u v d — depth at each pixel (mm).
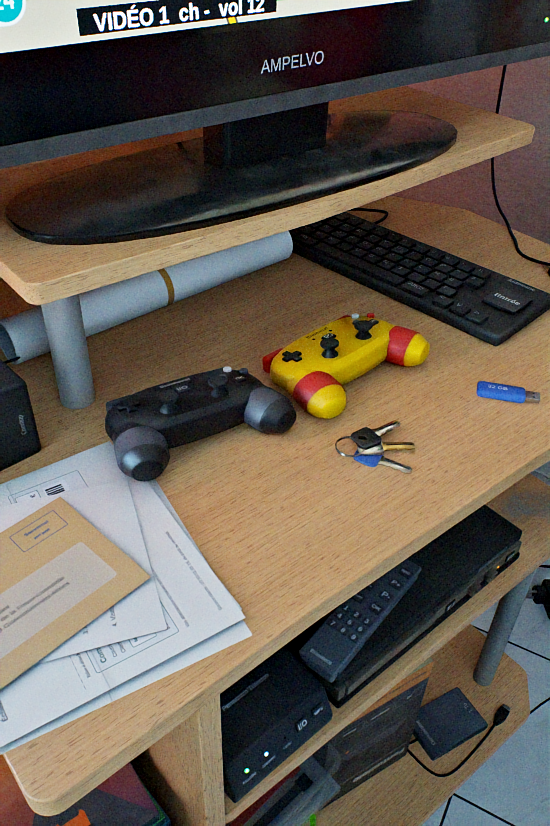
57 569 510
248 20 567
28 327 695
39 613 481
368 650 748
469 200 1539
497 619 1104
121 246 568
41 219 582
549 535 945
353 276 855
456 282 824
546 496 1001
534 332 780
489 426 655
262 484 591
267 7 570
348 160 682
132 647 468
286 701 709
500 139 786
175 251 577
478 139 784
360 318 737
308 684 724
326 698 726
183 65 555
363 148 702
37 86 499
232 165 648
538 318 803
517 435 646
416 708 1018
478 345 758
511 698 1190
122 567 512
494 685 1207
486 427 654
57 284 529
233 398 621
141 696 445
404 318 798
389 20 650
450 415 666
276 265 889
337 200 656
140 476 566
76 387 648
